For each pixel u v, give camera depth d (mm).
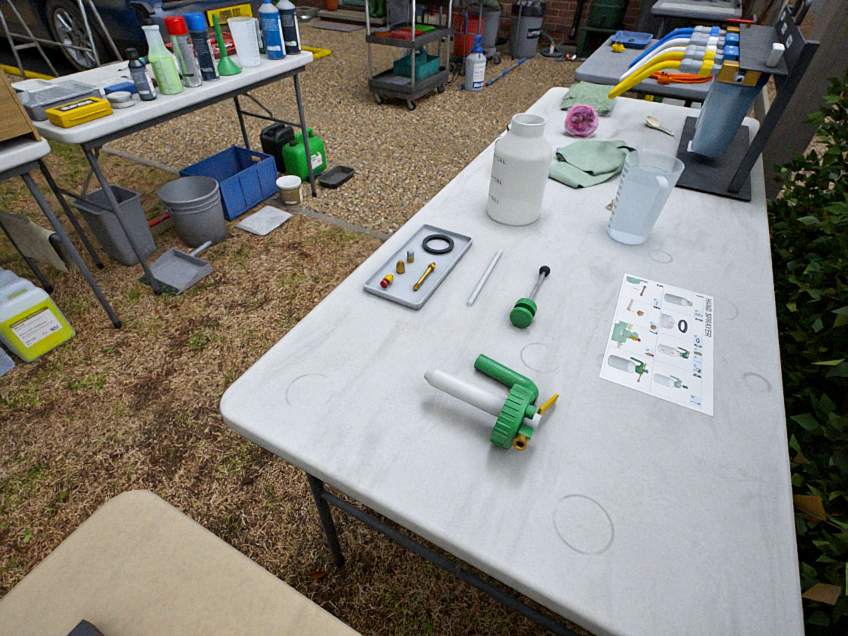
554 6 5368
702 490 555
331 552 1110
